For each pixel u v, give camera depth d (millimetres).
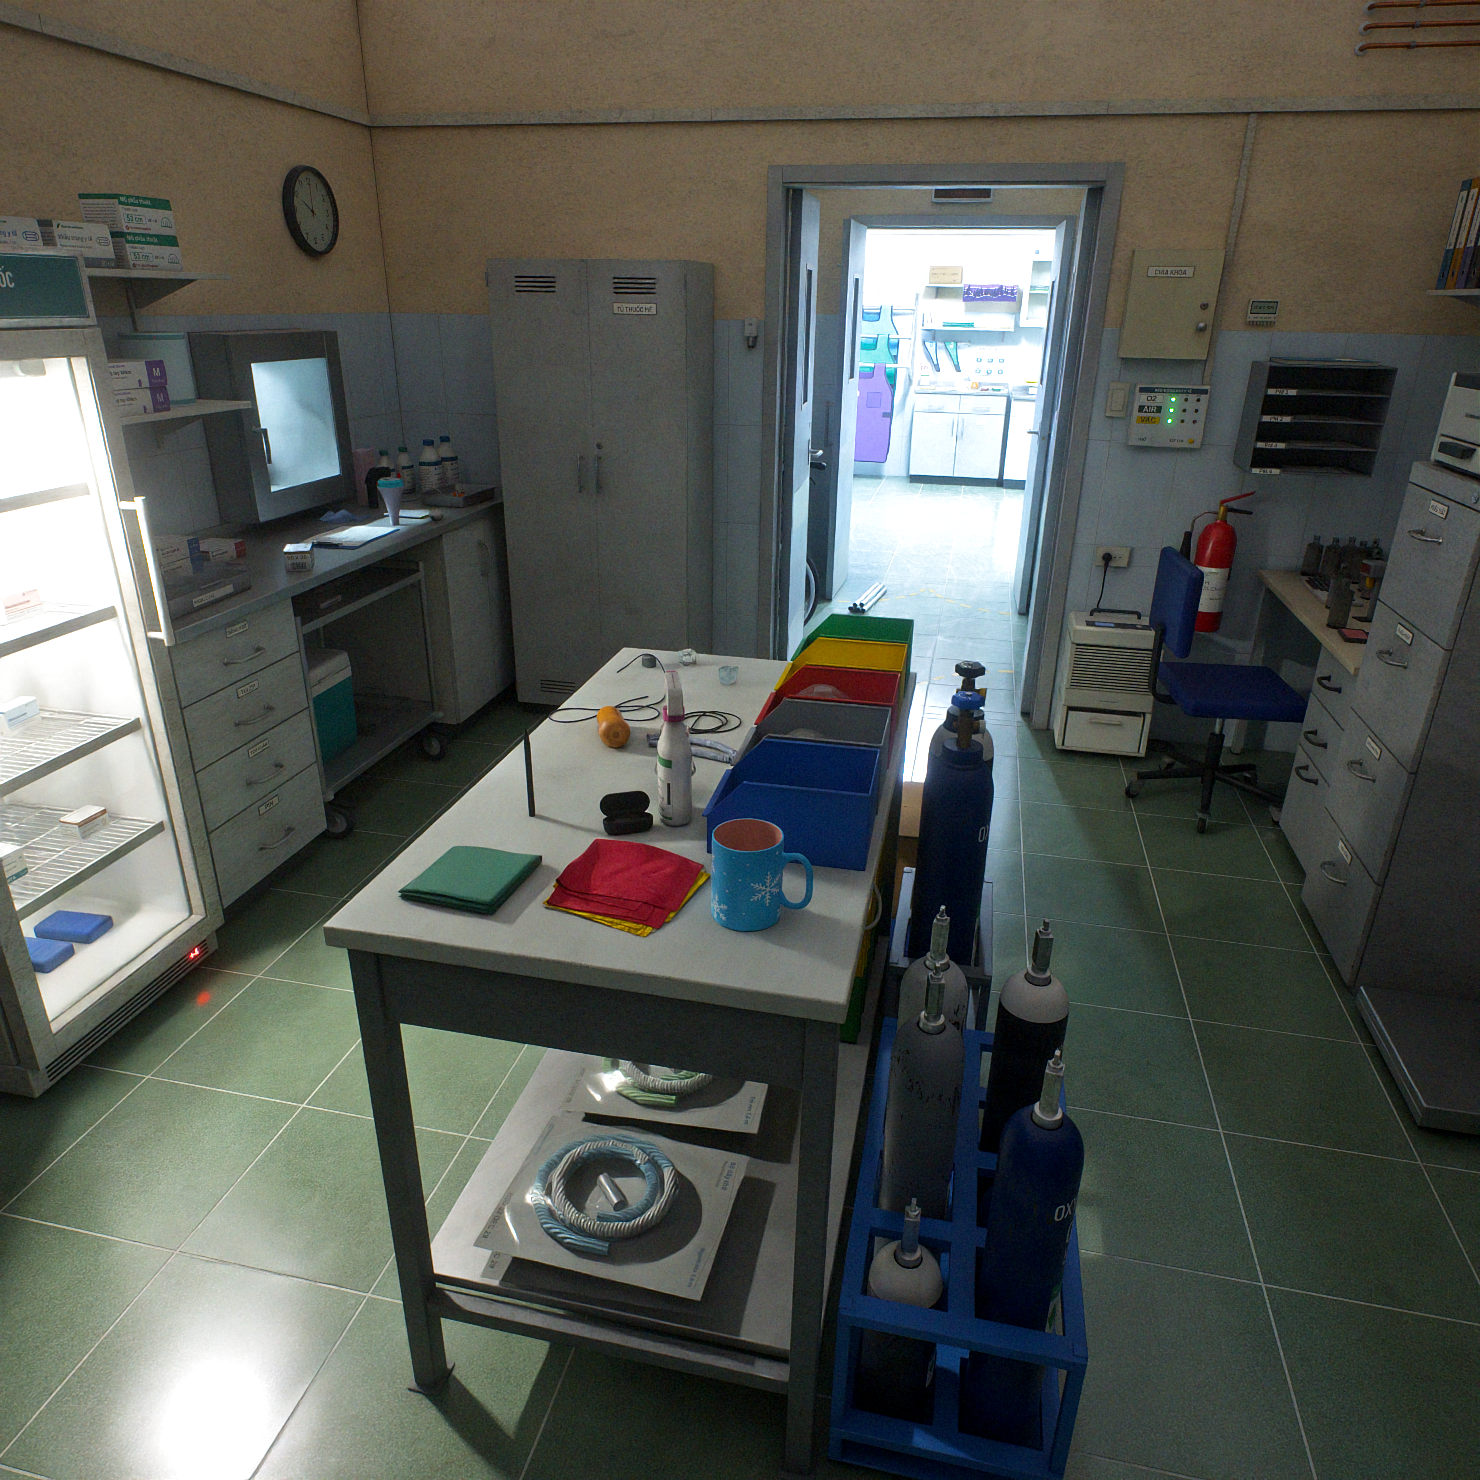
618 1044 1373
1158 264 3662
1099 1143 2264
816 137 3815
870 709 1818
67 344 2142
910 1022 1580
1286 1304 1905
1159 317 3722
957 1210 1643
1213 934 3026
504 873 1490
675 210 4012
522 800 1737
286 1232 2016
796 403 4363
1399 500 3848
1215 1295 1920
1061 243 5439
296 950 2879
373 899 1446
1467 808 2521
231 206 3443
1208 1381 1766
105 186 2955
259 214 3576
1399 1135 2300
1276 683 3641
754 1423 1688
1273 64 3446
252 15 3451
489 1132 2265
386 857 3361
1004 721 4544
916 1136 1583
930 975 1532
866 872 1536
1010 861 3403
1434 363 3663
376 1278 1925
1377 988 2664
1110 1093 2408
